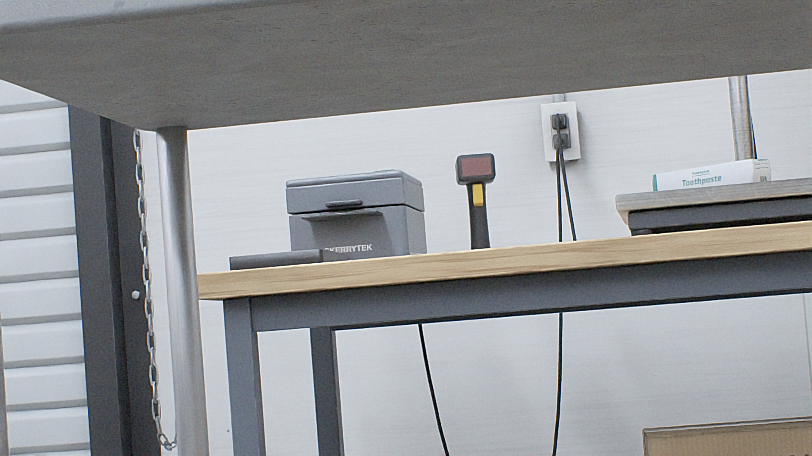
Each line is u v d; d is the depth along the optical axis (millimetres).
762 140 3414
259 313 2529
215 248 3576
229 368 2521
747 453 2595
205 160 3589
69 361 3562
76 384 3548
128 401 3576
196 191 3588
